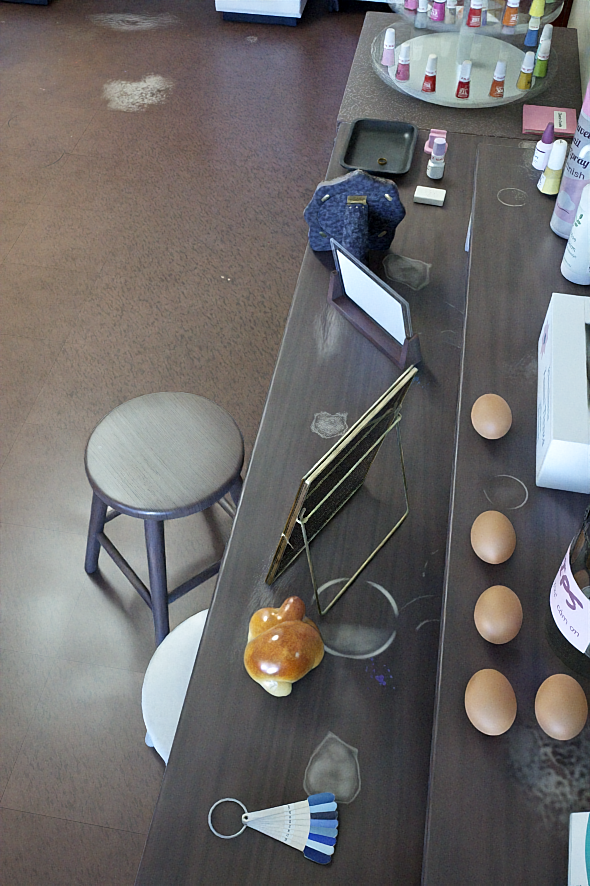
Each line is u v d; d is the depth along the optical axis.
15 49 3.537
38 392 2.301
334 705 0.952
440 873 0.667
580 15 2.118
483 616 0.771
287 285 2.589
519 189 1.257
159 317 2.494
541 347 1.015
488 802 0.701
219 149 3.065
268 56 3.511
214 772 0.904
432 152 1.577
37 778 1.651
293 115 3.217
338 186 1.322
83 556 1.972
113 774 1.657
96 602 1.896
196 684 0.967
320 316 1.362
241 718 0.942
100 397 2.290
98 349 2.408
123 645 1.830
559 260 1.152
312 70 3.438
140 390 2.308
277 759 0.914
